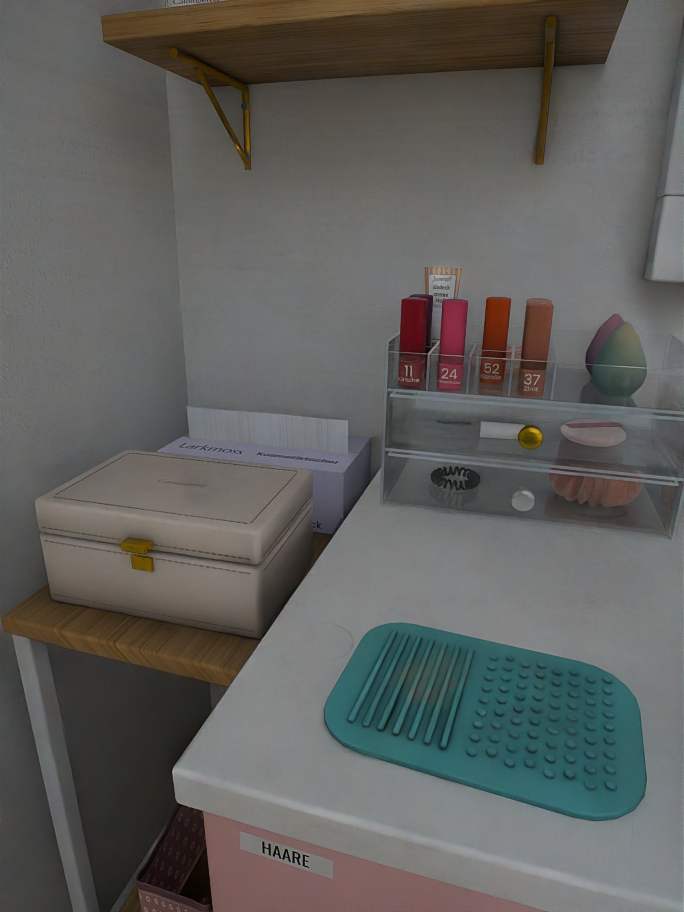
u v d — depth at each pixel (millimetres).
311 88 635
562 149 585
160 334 724
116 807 738
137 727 766
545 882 228
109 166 605
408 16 441
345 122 636
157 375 727
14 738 564
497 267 637
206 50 528
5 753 554
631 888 221
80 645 461
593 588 417
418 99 609
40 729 517
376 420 731
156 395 730
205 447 662
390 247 663
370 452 705
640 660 345
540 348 470
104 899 732
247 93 648
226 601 451
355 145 640
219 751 281
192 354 777
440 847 239
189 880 680
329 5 446
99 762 696
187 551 446
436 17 443
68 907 665
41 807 608
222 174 692
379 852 249
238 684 324
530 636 366
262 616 451
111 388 648
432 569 439
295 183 671
